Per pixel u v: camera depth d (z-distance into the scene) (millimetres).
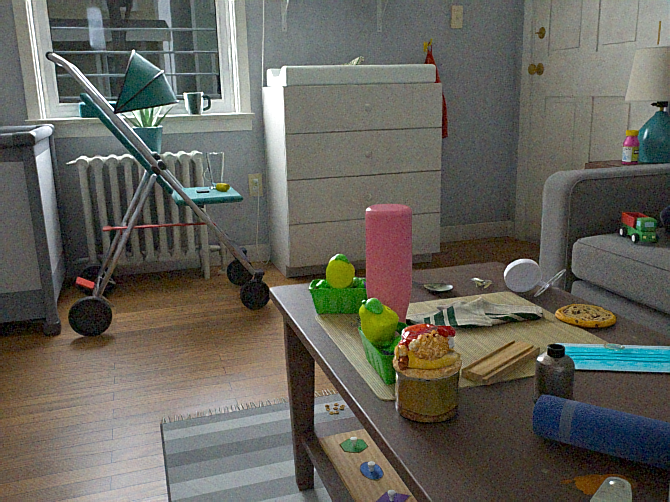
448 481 667
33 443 1636
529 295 1254
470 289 1300
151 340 2302
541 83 3370
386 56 3334
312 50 3208
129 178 2850
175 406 1809
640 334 1046
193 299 2751
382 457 1253
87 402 1847
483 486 657
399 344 775
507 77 3577
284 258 3031
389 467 1219
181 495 1398
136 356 2164
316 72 2799
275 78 2948
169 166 2894
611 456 705
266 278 3037
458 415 800
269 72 3052
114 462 1541
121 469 1511
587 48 3016
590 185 1874
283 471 1476
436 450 724
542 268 2012
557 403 720
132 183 2866
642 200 1932
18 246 2293
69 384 1966
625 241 1753
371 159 2939
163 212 2931
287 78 2766
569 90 3165
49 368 2086
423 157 3018
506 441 739
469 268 1452
